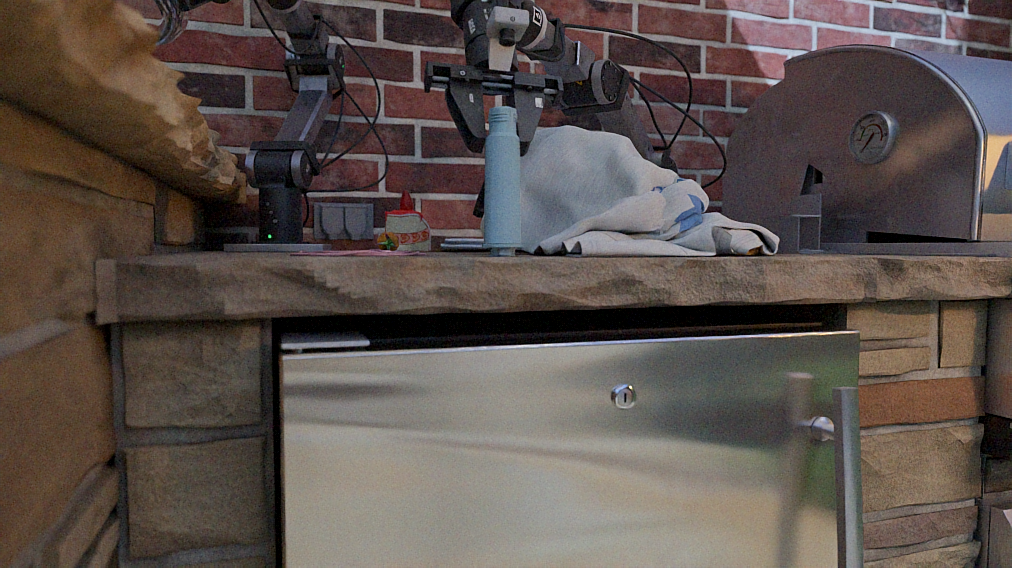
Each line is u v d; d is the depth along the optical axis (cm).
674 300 68.7
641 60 157.3
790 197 122.2
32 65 31.0
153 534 57.6
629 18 155.7
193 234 109.3
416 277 60.5
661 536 68.0
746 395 70.2
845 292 74.9
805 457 73.1
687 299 69.8
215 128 130.1
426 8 141.4
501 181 67.6
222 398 58.4
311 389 56.6
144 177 71.8
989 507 87.9
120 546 57.5
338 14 135.8
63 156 44.2
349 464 57.9
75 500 48.5
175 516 58.0
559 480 64.1
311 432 56.8
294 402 56.2
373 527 58.9
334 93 131.2
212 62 129.1
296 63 124.4
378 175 140.4
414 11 140.7
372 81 138.9
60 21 27.3
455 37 143.5
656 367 66.7
